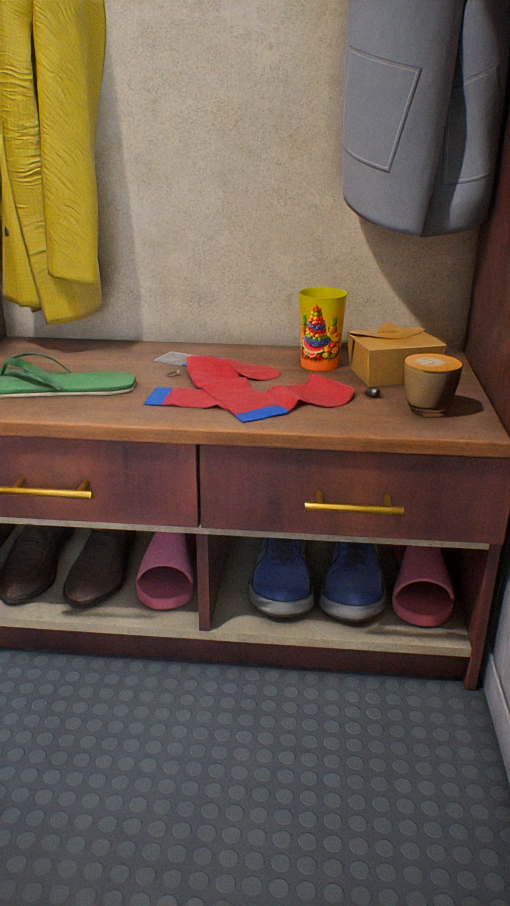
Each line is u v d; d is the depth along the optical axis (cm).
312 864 93.0
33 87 108.9
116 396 112.3
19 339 138.7
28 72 107.2
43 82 108.7
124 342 137.4
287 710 116.5
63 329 139.3
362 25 102.0
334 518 106.9
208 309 135.0
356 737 111.7
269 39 115.5
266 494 106.2
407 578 125.1
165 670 124.5
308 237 127.9
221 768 106.3
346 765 107.0
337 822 98.5
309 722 114.3
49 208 115.9
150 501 108.5
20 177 114.4
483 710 116.8
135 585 131.6
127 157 125.0
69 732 112.2
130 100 121.1
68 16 107.9
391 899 89.0
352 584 122.6
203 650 126.1
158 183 126.3
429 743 110.7
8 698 118.5
